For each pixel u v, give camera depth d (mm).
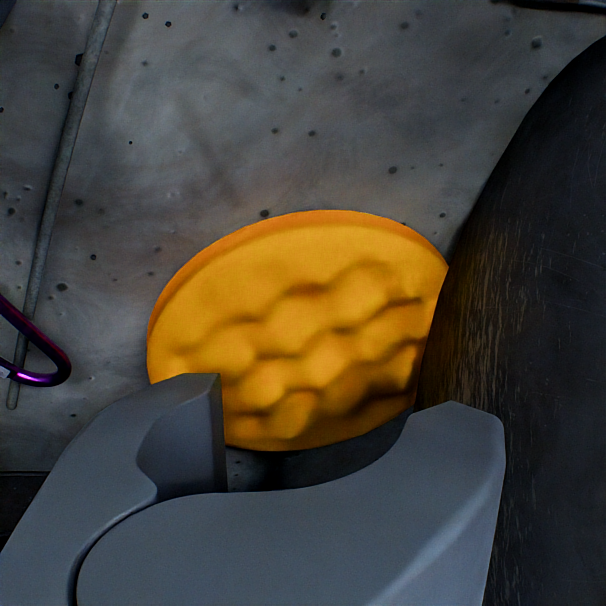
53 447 319
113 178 218
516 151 232
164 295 256
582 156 196
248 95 208
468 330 242
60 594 90
